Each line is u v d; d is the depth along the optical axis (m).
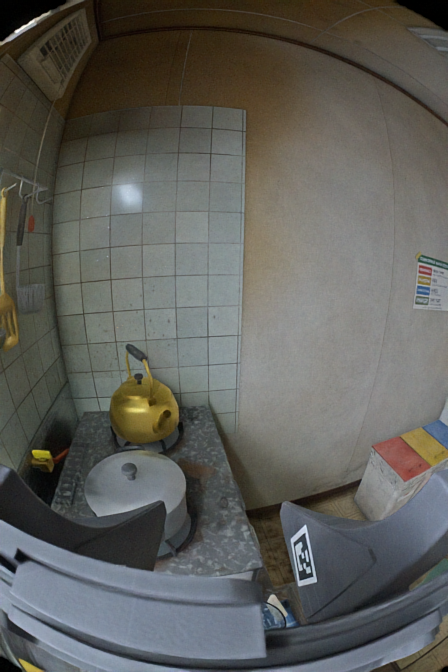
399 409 1.280
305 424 1.132
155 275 0.790
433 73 0.294
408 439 1.200
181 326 0.863
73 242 0.691
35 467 0.493
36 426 0.560
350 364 1.078
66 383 0.815
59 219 0.651
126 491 0.379
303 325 0.965
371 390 1.164
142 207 0.708
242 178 0.738
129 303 0.800
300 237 0.851
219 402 0.989
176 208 0.732
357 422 1.217
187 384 0.936
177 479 0.428
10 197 0.382
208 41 0.469
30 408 0.543
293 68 0.582
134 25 0.287
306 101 0.659
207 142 0.671
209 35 0.448
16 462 0.420
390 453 1.119
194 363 0.915
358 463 1.352
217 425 1.022
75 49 0.209
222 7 0.235
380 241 0.917
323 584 0.062
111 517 0.076
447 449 1.066
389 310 1.036
